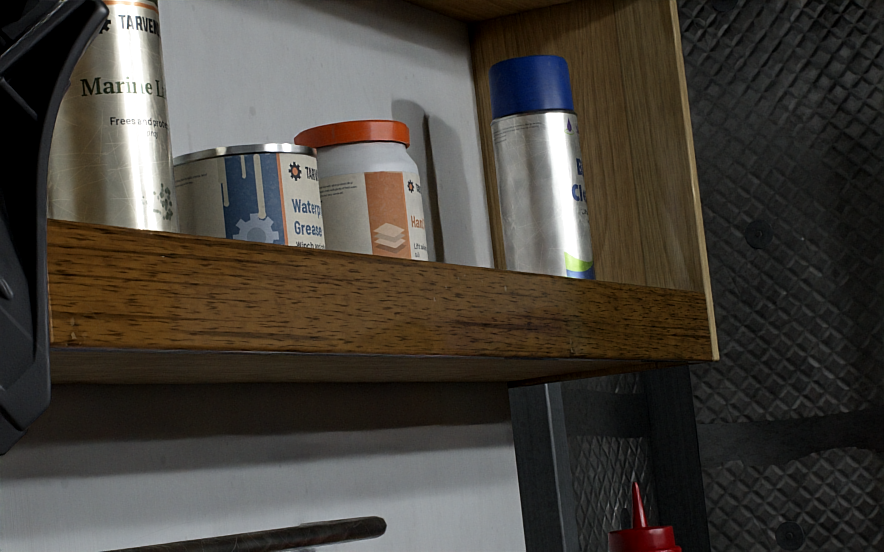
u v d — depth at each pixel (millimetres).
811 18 2443
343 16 1530
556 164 1538
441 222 1633
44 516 1125
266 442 1346
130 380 1185
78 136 1021
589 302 1405
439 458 1571
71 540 1144
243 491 1312
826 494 2411
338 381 1428
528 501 2104
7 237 579
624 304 1465
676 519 2496
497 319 1263
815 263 2431
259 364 1170
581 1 1690
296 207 1137
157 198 1030
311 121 1463
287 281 1038
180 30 1322
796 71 2449
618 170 1670
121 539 1186
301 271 1053
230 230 1123
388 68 1586
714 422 2478
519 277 1303
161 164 1037
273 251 1030
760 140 2465
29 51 580
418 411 1550
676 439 2501
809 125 2441
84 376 1113
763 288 2457
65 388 1159
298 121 1445
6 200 582
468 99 1713
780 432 2441
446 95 1675
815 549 2417
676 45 1654
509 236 1549
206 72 1343
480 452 1638
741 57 2480
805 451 2427
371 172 1259
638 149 1663
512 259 1547
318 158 1271
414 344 1157
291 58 1449
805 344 2431
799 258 2439
